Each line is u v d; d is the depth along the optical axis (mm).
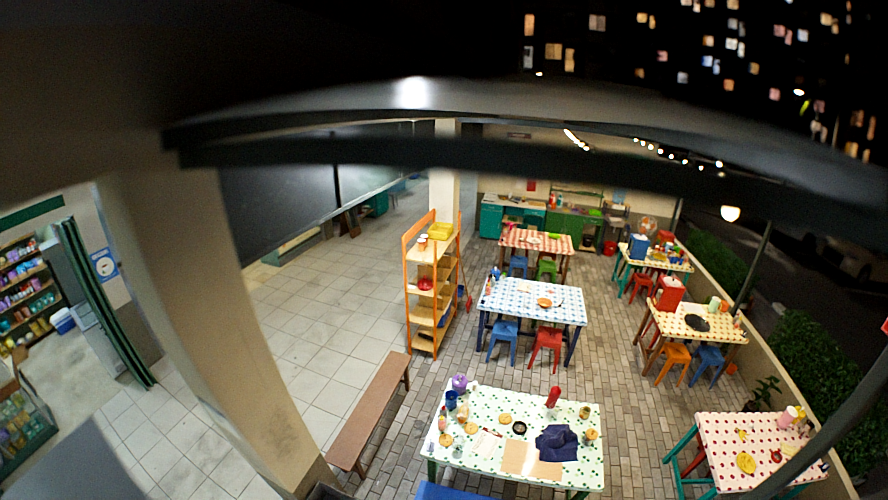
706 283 3943
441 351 3500
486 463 1582
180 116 595
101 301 1894
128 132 467
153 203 570
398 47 1679
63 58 265
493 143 390
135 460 1599
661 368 3014
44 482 226
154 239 585
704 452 1613
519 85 382
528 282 3585
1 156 195
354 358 3333
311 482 1326
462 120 3240
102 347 2200
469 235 6788
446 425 1851
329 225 6427
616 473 1953
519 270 5342
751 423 1429
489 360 3361
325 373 3082
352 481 1988
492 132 6038
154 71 485
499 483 2010
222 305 828
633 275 4342
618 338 3595
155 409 2179
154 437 1892
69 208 1688
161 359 2835
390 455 2248
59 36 237
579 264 5553
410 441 2392
